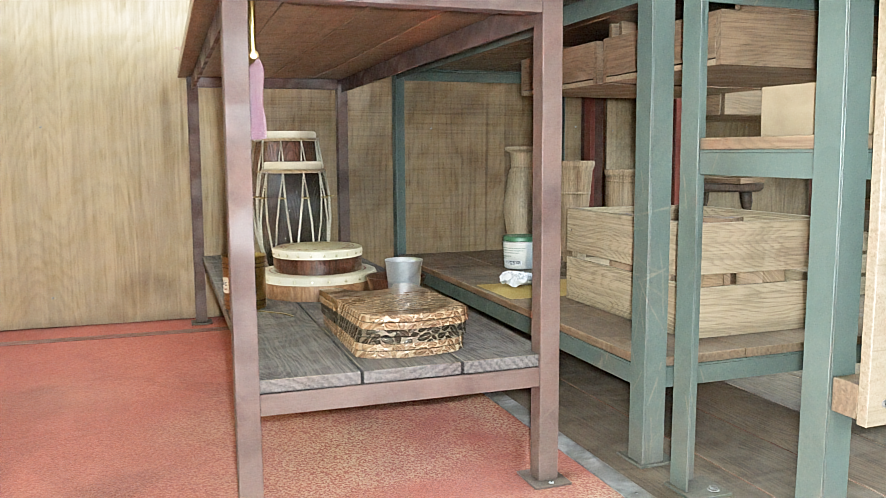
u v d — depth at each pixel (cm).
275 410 106.5
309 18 133.9
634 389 127.5
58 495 116.8
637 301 125.6
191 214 235.3
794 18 131.0
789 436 139.0
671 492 116.8
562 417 150.9
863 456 129.1
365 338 116.5
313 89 249.1
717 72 140.6
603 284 163.2
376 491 118.5
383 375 111.3
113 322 237.6
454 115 265.0
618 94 193.8
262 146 214.8
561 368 185.3
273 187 188.0
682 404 115.5
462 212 269.7
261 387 105.9
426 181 264.4
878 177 82.2
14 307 228.3
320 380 108.4
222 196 243.8
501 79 262.2
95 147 230.6
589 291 168.8
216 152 241.8
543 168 114.9
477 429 145.0
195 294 236.2
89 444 137.9
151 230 238.3
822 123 88.4
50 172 227.5
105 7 227.3
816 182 89.7
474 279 205.3
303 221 188.2
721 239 137.4
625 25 160.4
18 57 221.4
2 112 221.7
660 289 123.8
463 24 141.6
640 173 123.2
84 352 203.2
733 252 138.6
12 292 227.7
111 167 232.7
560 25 113.3
